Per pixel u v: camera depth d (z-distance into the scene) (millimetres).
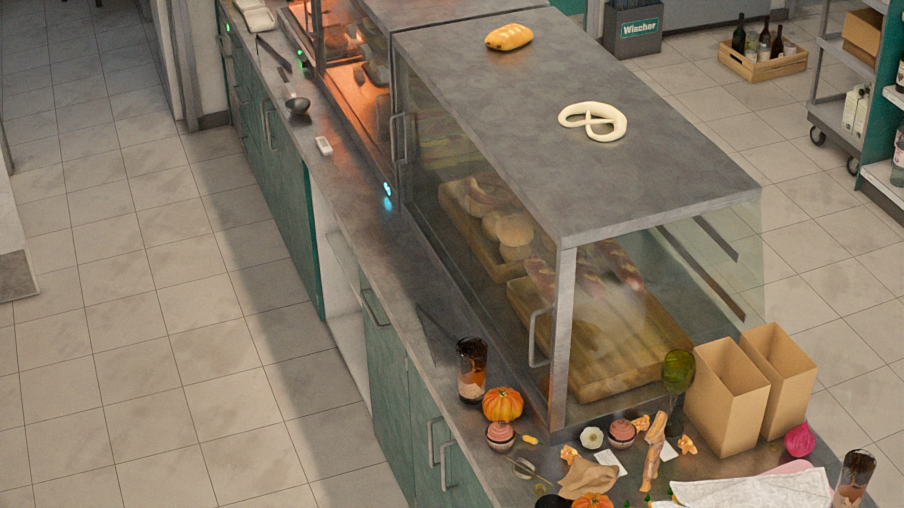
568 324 2102
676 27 5924
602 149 2212
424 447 2794
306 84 3669
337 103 3440
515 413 2344
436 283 2770
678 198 2062
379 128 2907
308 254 3796
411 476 3044
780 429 2275
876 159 4621
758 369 2260
